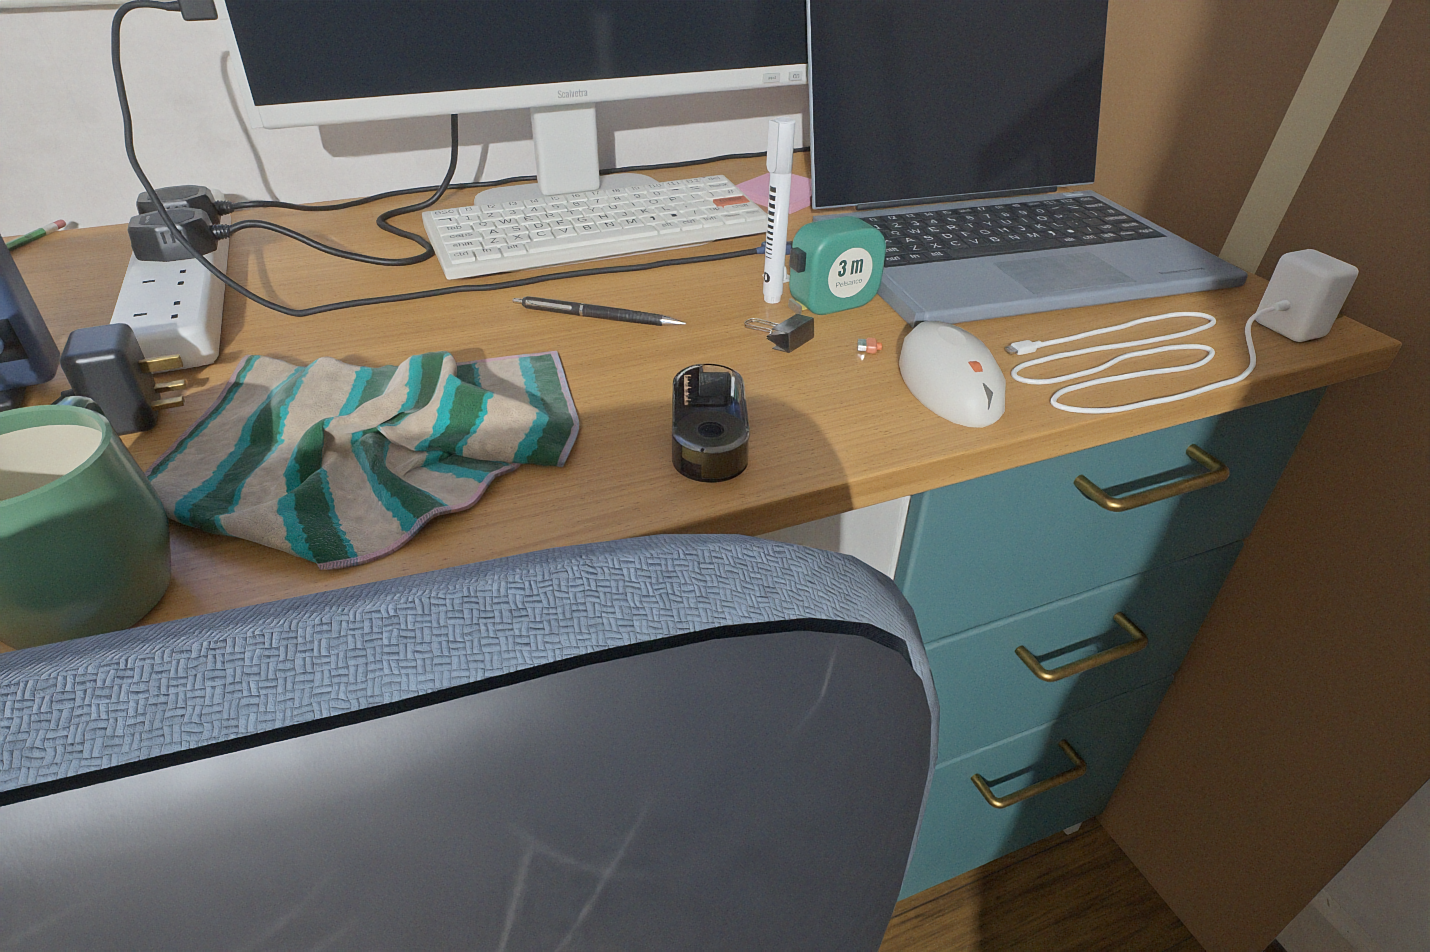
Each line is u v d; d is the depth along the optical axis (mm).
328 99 693
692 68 789
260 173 847
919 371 566
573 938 159
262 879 128
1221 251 875
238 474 492
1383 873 890
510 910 149
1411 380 734
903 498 598
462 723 134
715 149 1013
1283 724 880
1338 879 940
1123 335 655
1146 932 1020
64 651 137
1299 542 841
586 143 823
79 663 129
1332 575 816
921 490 533
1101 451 621
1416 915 867
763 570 168
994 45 801
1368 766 808
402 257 753
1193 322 674
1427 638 749
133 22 745
